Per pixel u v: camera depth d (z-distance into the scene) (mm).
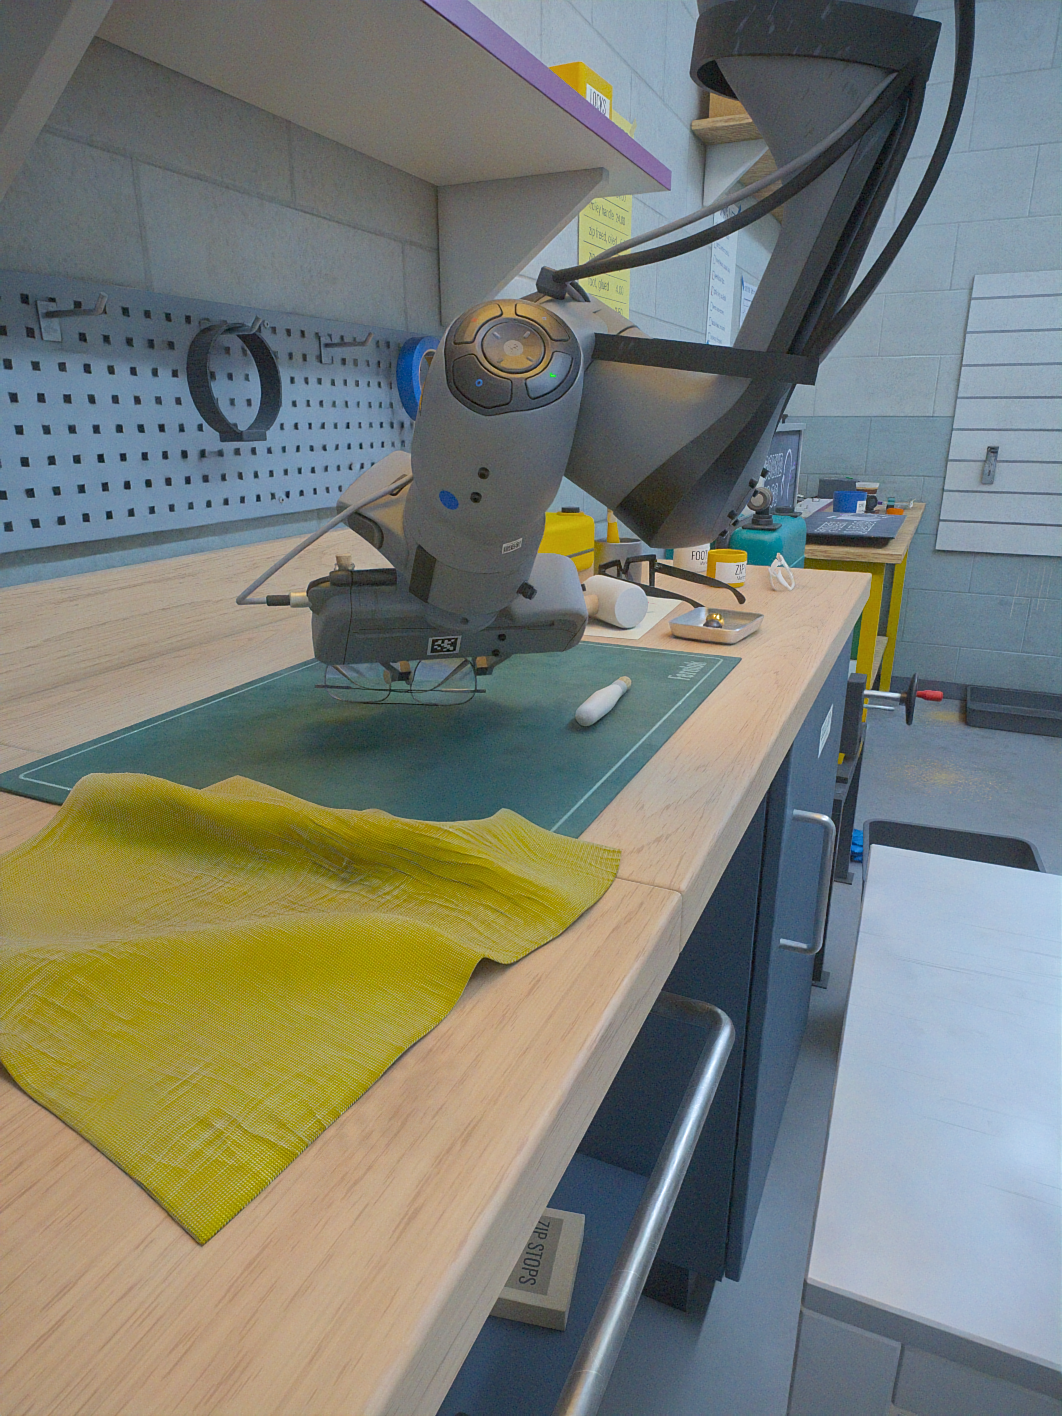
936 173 420
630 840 501
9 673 742
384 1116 303
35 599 755
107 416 801
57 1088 314
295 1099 309
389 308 1188
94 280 789
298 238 1014
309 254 1034
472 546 520
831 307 458
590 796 552
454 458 462
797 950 998
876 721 3479
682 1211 1108
